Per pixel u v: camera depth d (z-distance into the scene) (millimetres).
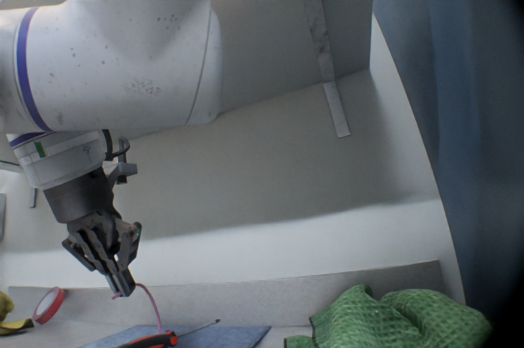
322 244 497
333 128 542
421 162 464
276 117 596
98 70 188
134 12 177
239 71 504
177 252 608
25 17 186
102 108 202
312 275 483
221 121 648
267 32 416
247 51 453
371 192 486
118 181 420
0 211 892
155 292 586
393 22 453
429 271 405
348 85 551
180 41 195
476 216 309
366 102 529
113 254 354
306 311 463
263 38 428
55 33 183
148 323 573
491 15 191
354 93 542
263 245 538
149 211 665
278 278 506
